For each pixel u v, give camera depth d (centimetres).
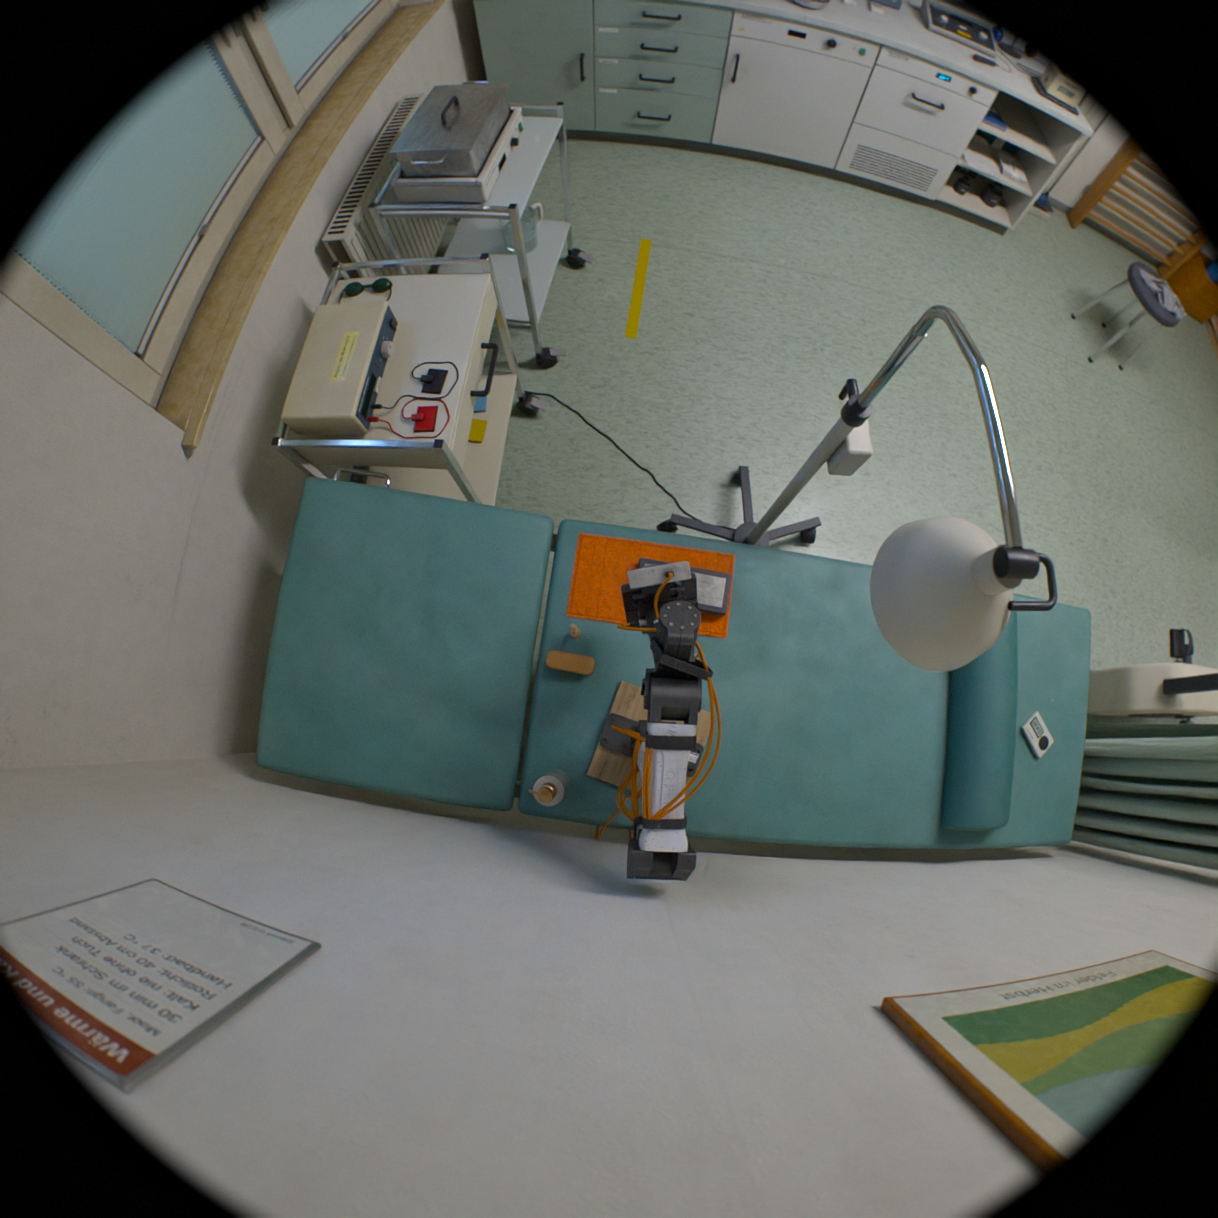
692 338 204.6
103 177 61.4
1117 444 203.2
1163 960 45.3
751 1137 29.9
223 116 85.4
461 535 125.6
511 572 127.3
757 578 129.2
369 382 114.9
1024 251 217.7
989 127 158.7
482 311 127.4
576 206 214.0
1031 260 217.0
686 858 81.8
